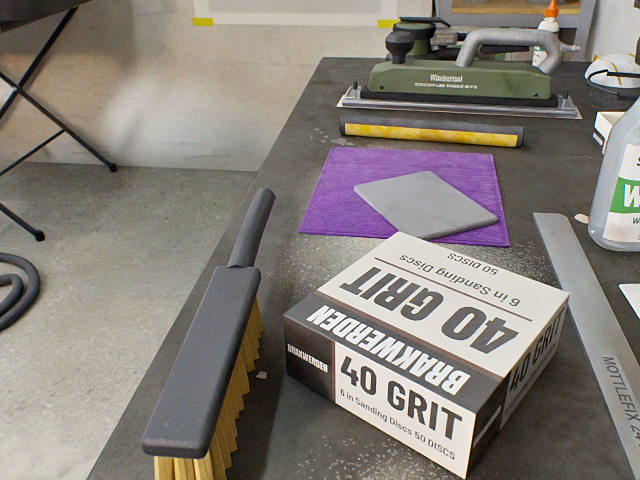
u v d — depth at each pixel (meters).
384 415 0.423
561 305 0.459
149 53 2.793
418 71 1.018
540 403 0.455
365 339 0.426
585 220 0.696
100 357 1.841
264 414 0.450
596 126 0.895
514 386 0.421
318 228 0.688
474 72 1.000
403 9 2.538
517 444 0.422
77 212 2.676
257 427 0.439
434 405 0.385
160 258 2.330
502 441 0.424
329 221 0.702
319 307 0.460
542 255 0.635
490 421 0.399
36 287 2.119
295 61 2.716
